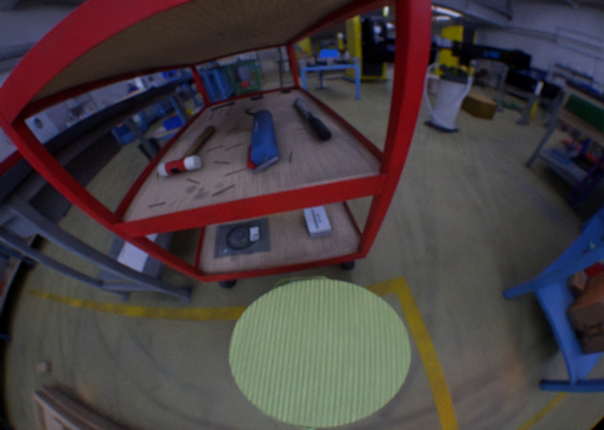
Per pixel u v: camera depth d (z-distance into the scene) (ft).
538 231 1.954
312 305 1.077
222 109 2.835
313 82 13.181
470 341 1.269
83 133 1.113
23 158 0.514
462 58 10.224
